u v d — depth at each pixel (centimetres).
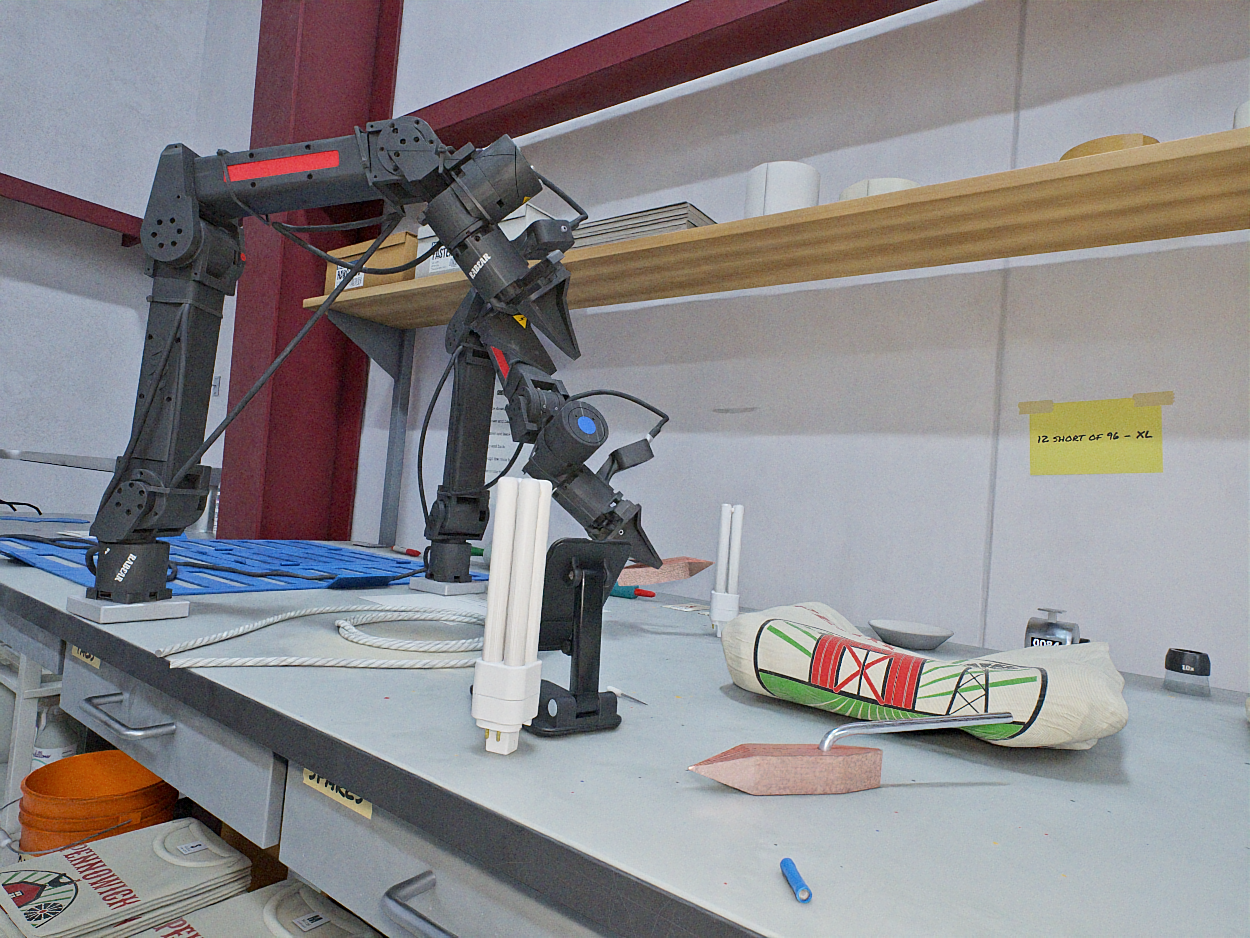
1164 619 91.9
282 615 78.2
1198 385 91.8
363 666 61.2
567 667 68.0
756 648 59.8
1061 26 104.3
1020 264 105.0
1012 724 48.8
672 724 52.9
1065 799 44.5
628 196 149.3
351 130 201.0
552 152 163.4
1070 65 103.2
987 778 47.1
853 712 55.3
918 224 91.8
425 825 38.9
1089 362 99.0
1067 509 99.1
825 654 56.7
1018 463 103.1
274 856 134.3
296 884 114.1
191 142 278.8
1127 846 38.3
